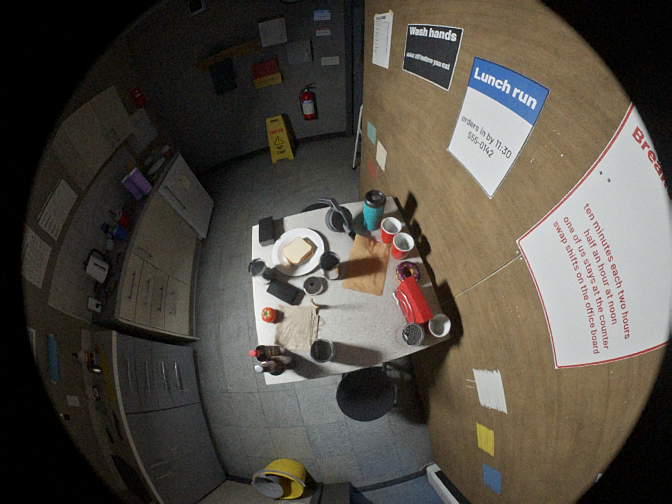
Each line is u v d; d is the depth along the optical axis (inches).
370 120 35.86
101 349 13.79
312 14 26.25
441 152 18.35
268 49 38.31
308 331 24.77
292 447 37.12
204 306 54.94
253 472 30.93
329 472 33.41
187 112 48.62
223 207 73.90
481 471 12.70
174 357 35.38
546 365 8.47
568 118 3.15
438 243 25.21
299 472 29.90
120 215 25.68
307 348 23.70
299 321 25.31
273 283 26.67
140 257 30.20
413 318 22.44
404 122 23.34
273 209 71.53
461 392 22.68
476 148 12.95
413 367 46.06
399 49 14.33
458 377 23.73
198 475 17.31
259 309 26.15
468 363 21.07
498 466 9.82
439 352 30.01
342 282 27.83
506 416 12.07
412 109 19.90
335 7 24.02
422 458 34.40
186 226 53.50
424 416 40.96
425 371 37.66
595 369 3.35
